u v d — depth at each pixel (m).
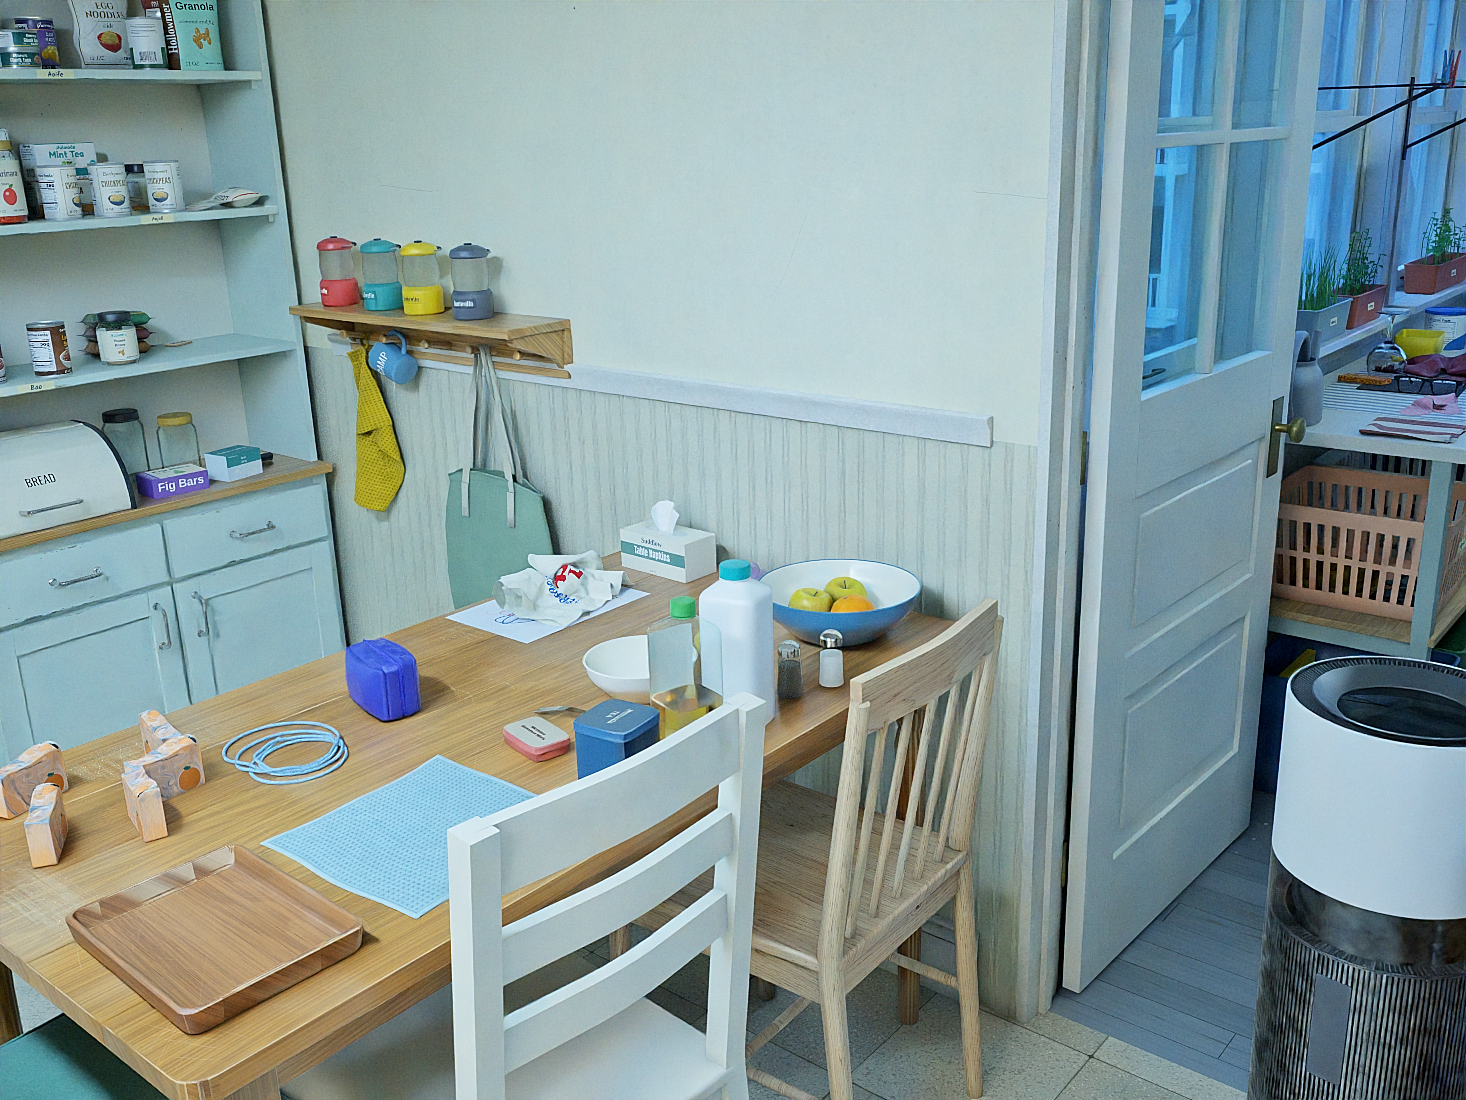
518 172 2.717
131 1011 1.320
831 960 1.852
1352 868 1.388
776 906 1.995
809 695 1.996
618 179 2.550
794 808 2.277
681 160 2.442
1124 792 2.499
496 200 2.779
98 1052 1.676
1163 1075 2.291
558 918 1.347
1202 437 2.465
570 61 2.554
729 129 2.356
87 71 2.806
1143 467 2.298
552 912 1.348
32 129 3.000
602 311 2.663
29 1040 1.704
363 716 1.970
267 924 1.444
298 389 3.328
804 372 2.383
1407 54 3.497
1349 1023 1.433
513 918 1.492
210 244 3.365
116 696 3.042
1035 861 2.339
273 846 1.615
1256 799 3.192
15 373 2.947
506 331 2.602
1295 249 2.644
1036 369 2.095
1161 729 2.578
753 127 2.322
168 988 1.340
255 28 3.075
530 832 1.281
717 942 1.608
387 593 3.389
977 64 2.032
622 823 1.359
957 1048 2.372
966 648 1.906
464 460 2.951
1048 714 2.279
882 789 2.507
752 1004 2.506
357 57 2.948
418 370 3.084
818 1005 2.498
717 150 2.384
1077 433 2.155
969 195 2.094
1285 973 1.488
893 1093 2.267
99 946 1.374
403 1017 1.771
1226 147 2.330
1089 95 1.995
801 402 2.383
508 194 2.751
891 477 2.320
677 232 2.490
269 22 3.117
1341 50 3.578
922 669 1.808
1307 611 2.997
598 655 2.044
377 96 2.937
